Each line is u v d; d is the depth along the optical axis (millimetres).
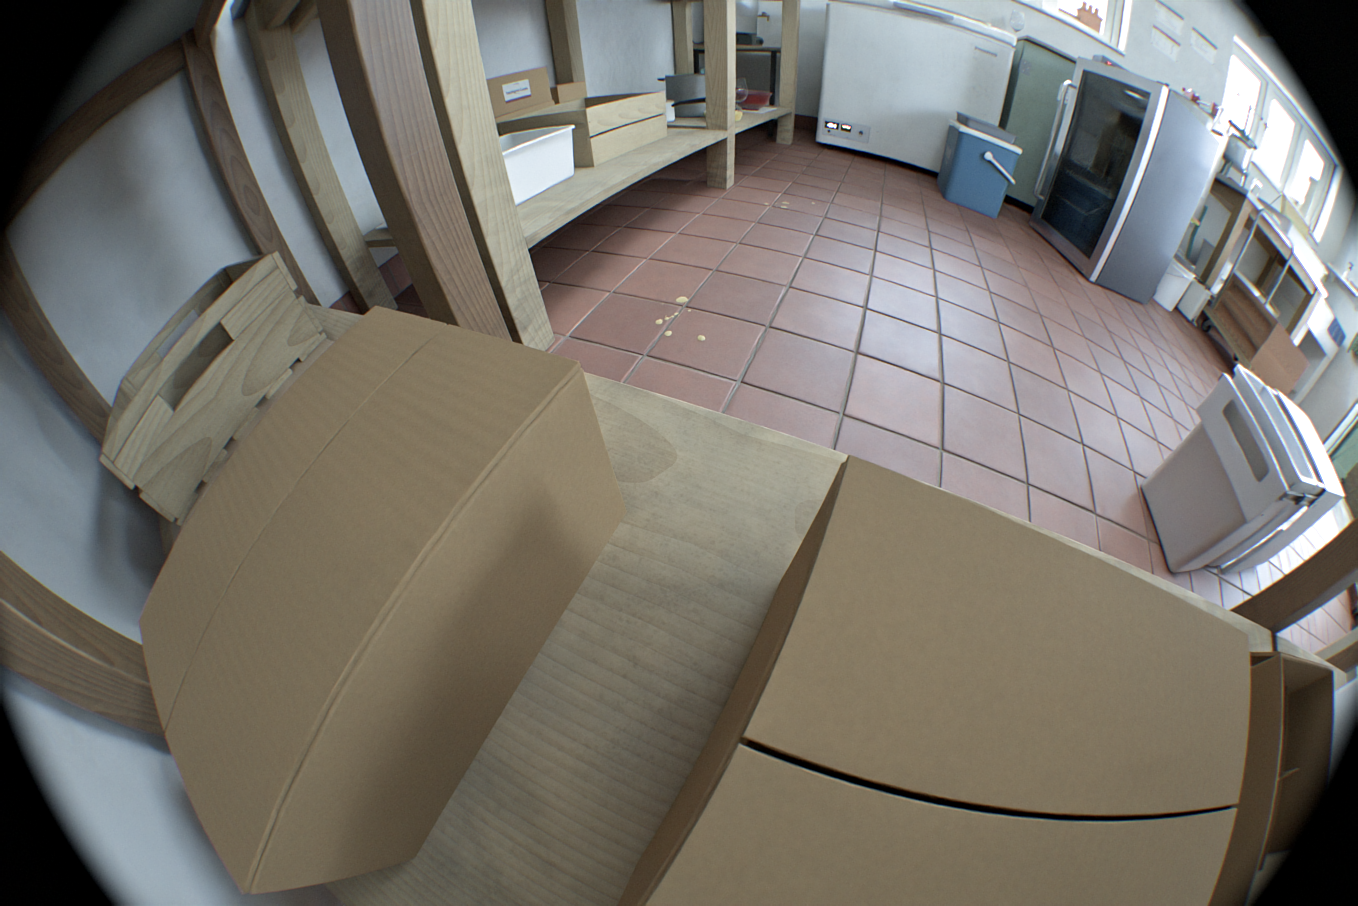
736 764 74
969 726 71
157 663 63
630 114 741
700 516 246
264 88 262
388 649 98
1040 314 739
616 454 276
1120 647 72
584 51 974
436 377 151
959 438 519
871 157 1550
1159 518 380
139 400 139
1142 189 544
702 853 61
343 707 82
